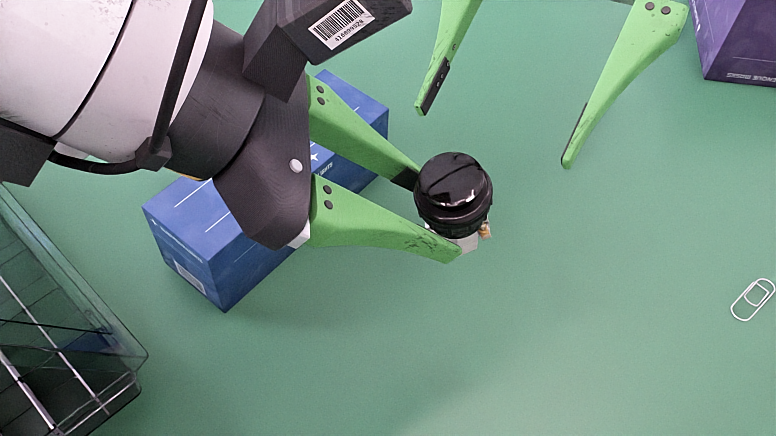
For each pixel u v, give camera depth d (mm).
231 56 261
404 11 236
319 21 235
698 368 510
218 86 256
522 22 740
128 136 245
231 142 265
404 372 502
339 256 559
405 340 517
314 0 231
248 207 270
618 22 744
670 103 673
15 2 210
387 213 318
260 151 269
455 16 381
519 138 641
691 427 484
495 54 708
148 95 238
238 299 529
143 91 236
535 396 494
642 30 349
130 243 561
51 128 241
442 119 652
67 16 218
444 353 511
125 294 533
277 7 244
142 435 470
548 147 635
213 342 512
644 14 351
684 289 550
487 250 566
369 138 343
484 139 639
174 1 243
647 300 543
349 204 300
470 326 525
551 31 732
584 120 346
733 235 582
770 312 540
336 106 336
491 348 515
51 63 221
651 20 349
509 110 662
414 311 531
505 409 488
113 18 227
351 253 561
